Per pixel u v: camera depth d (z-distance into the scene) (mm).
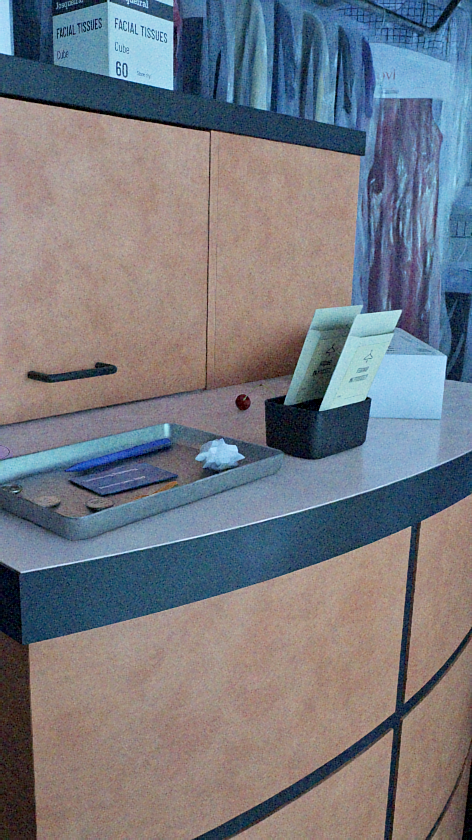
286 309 1234
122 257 964
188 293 1063
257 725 708
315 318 763
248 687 690
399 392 971
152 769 644
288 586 695
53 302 900
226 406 1025
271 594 682
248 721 699
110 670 599
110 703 606
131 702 617
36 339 892
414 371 964
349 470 755
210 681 659
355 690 805
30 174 847
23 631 521
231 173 1083
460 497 838
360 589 773
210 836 707
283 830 767
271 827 753
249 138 1097
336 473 745
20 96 817
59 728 587
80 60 977
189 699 650
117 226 950
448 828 1162
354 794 847
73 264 911
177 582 578
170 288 1035
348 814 846
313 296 1282
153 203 986
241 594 659
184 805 674
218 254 1093
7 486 662
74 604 536
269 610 685
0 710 608
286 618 702
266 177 1139
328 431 782
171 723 644
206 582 594
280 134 1136
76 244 909
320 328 780
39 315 889
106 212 933
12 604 524
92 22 951
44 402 916
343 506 675
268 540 623
